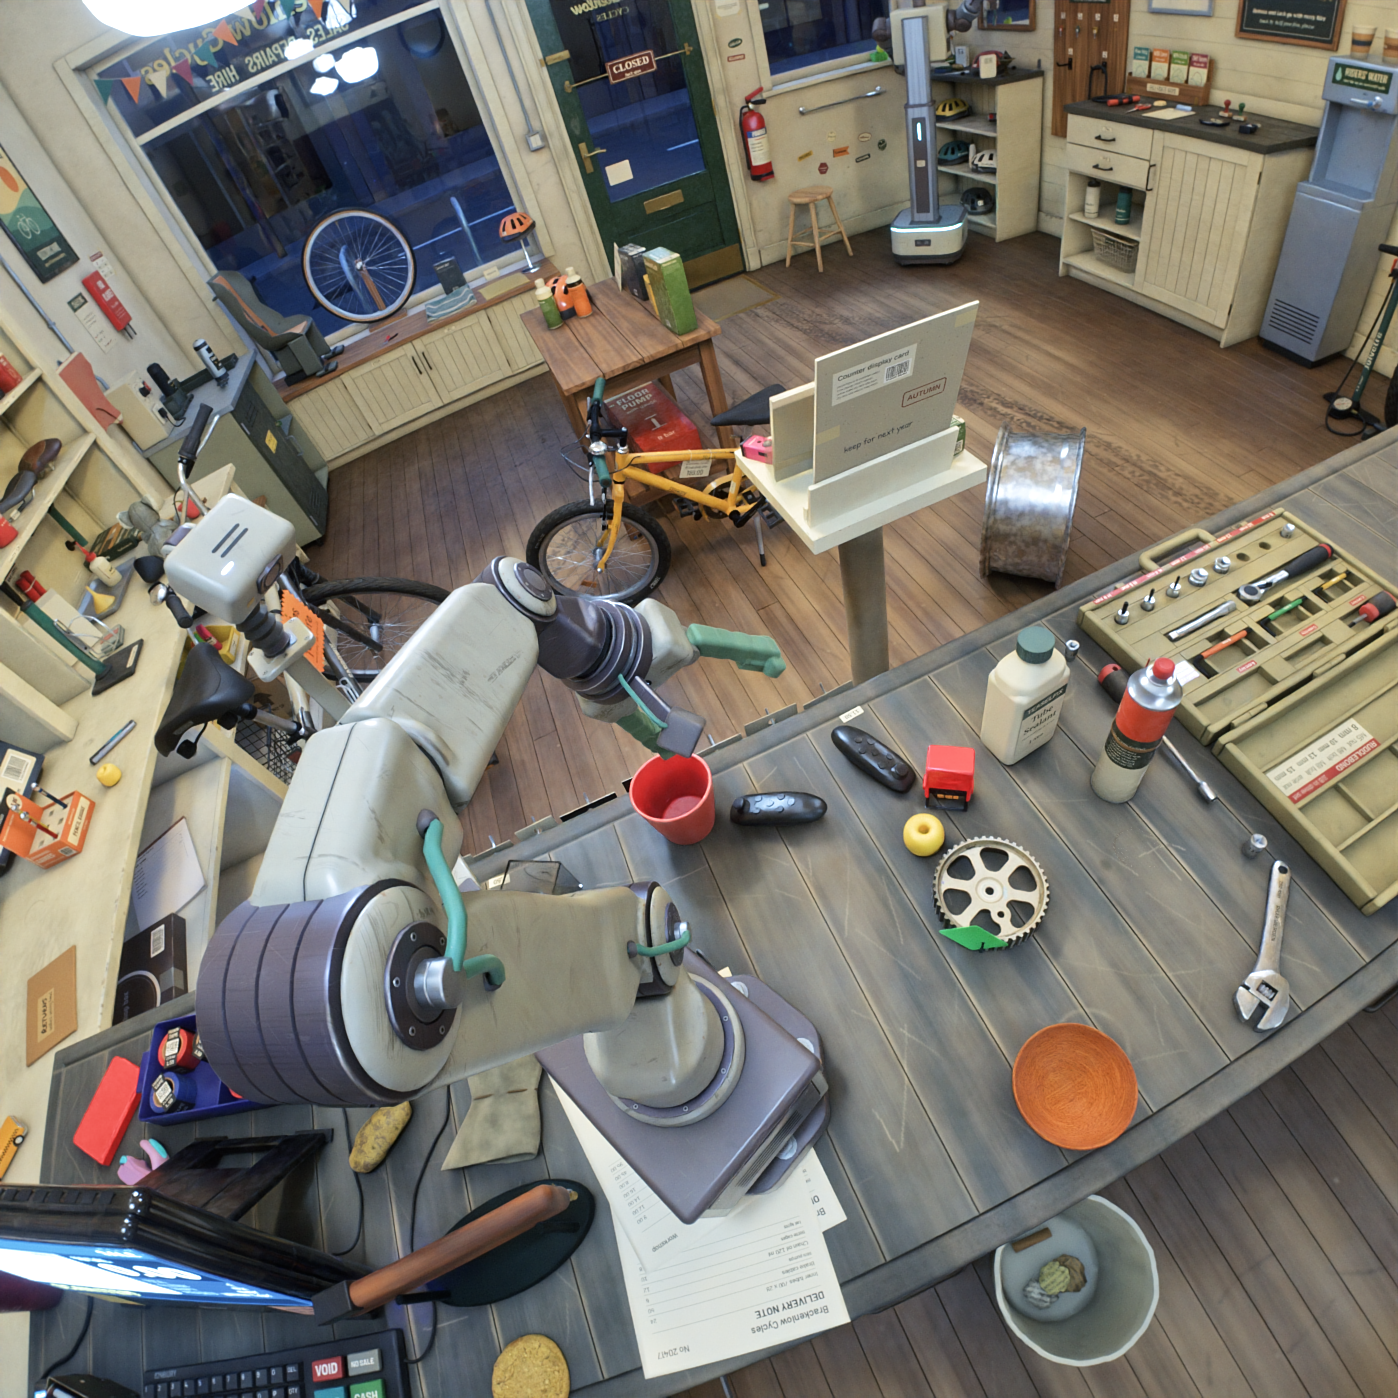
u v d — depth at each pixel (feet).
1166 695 2.165
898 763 2.895
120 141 9.133
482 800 7.195
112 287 9.733
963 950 2.495
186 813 5.603
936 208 12.091
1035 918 2.418
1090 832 2.643
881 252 13.973
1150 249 9.546
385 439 13.450
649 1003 1.557
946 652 3.358
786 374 11.317
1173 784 2.671
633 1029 1.550
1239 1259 3.511
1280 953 2.182
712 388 8.214
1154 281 9.793
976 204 13.403
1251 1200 3.689
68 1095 2.889
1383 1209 3.397
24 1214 1.421
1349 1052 4.010
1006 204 12.634
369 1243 2.270
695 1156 1.659
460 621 1.056
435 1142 2.460
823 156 13.518
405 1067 0.604
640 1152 1.691
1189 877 2.434
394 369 12.440
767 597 8.075
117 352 9.371
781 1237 2.053
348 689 5.913
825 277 13.666
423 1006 0.635
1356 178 6.922
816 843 2.905
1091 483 8.048
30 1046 3.338
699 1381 1.838
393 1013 0.595
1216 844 2.479
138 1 2.088
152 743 4.860
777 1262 2.009
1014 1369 3.495
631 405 9.624
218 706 3.933
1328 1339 3.085
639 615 1.507
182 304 11.145
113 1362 2.076
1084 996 2.289
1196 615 3.025
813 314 12.610
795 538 8.613
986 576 7.499
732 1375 3.810
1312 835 2.290
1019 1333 2.987
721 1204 1.729
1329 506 3.351
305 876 0.641
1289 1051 1.990
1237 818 2.517
